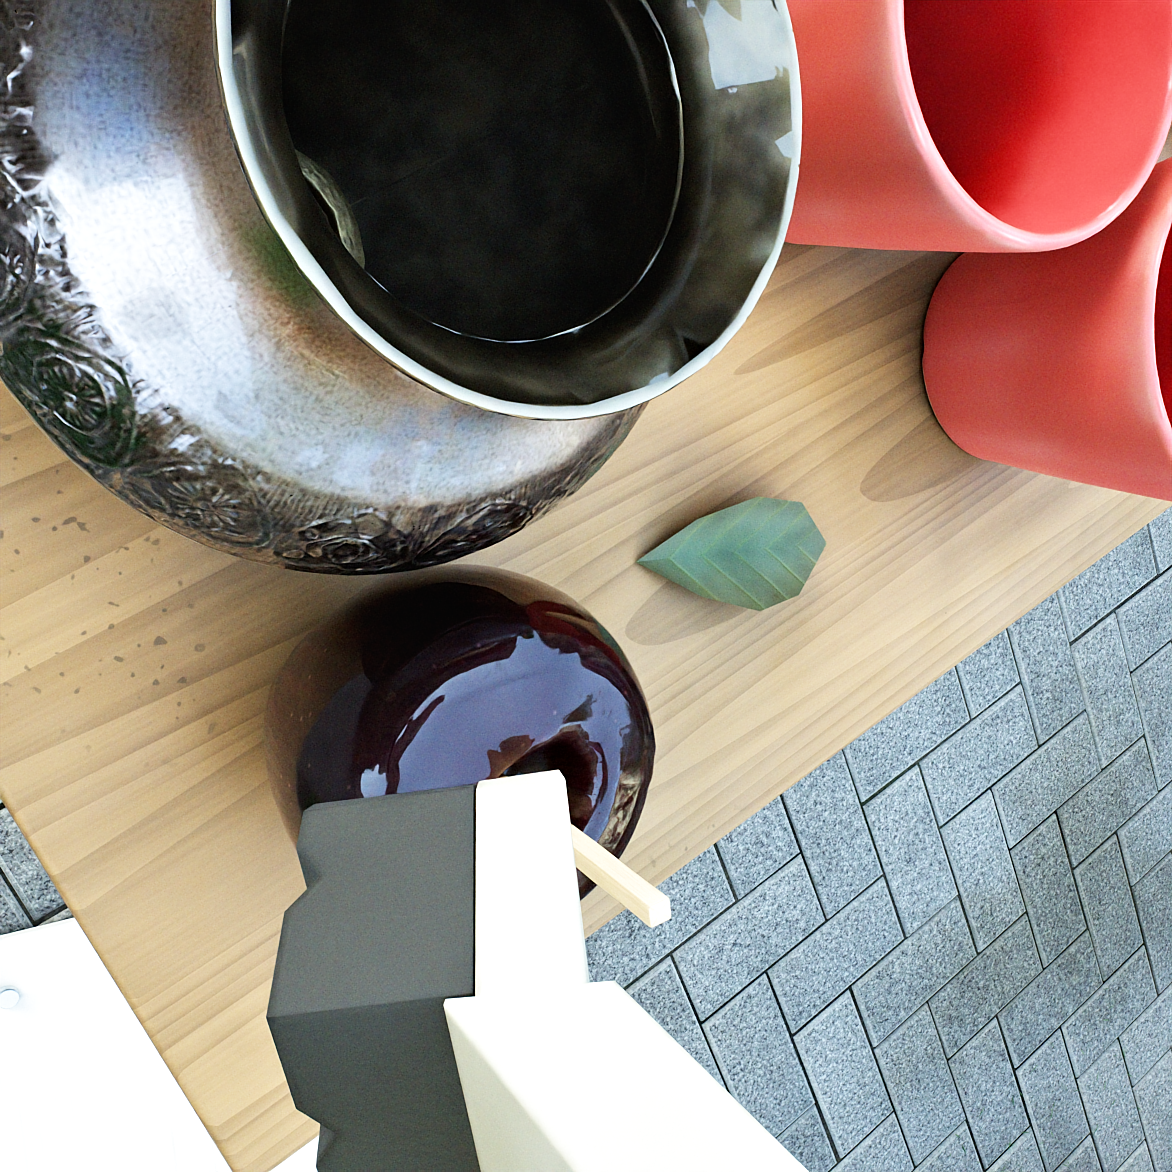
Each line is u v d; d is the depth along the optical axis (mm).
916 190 285
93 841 288
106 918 291
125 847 292
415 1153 59
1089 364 339
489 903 57
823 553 397
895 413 407
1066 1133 1846
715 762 383
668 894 1393
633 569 359
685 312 183
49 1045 1042
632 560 358
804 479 389
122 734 288
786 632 393
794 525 378
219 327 182
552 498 233
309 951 56
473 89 278
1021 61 346
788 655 394
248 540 210
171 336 182
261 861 310
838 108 288
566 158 276
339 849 62
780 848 1475
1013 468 440
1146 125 318
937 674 432
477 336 177
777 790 398
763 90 184
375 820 64
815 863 1508
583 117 270
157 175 173
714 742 382
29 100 173
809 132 302
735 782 389
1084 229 304
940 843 1623
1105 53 328
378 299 158
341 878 60
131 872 293
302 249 147
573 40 260
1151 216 324
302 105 284
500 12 263
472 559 331
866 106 279
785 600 375
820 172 309
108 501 281
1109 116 327
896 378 405
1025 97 347
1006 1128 1768
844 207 314
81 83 172
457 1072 56
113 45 172
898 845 1582
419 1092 56
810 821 1496
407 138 289
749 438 376
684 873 1402
